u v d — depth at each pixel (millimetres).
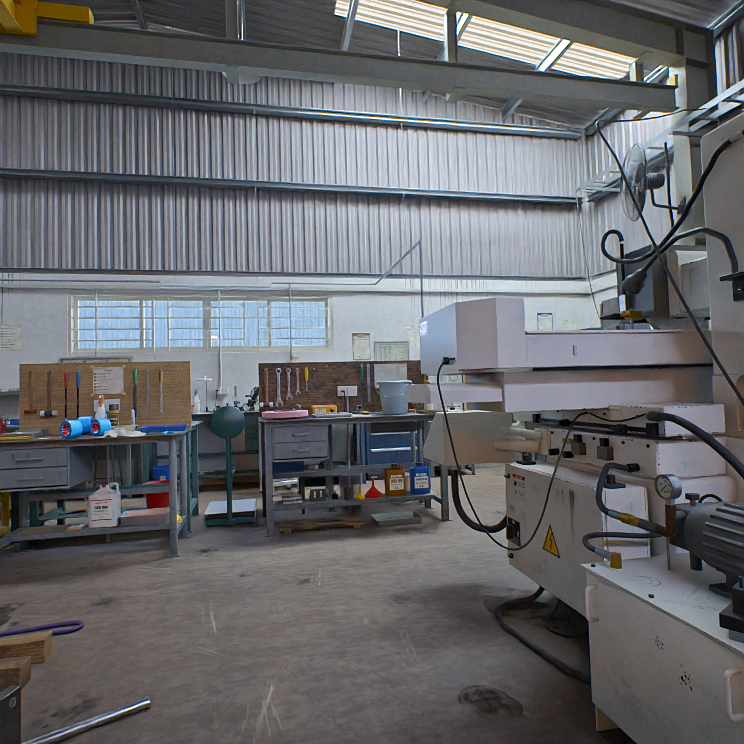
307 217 6665
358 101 6874
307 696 1824
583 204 7488
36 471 3313
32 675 2017
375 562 3212
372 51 6386
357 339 6573
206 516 4312
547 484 2312
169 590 2853
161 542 3790
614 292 6774
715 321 2065
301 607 2577
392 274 6748
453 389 2108
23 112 6041
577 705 1727
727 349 2015
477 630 2278
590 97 5007
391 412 4195
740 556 1296
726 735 1127
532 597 2534
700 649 1190
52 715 1759
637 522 1638
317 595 2722
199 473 5859
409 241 6949
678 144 5235
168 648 2200
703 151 2104
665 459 1944
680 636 1247
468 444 2823
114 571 3191
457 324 2114
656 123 6212
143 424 3959
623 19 5125
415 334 6736
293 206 6631
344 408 4412
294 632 2311
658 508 1962
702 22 5428
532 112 7316
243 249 6486
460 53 6294
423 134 7041
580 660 2007
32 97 6087
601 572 1547
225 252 6432
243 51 4348
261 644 2210
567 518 2164
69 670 2046
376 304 6649
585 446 2361
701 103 5267
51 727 1694
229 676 1968
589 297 7279
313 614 2492
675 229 2225
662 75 6005
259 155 6573
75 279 5891
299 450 3907
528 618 2380
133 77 6325
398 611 2497
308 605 2598
